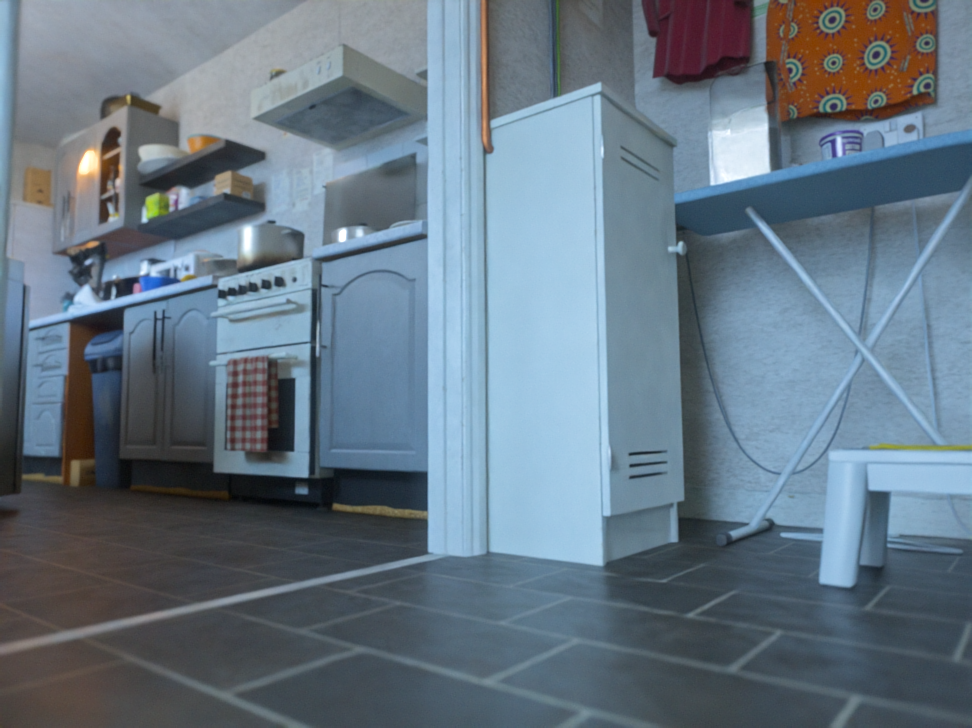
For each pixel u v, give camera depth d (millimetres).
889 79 1867
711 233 2102
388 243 2265
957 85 1833
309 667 851
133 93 4142
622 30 2369
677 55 2218
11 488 2784
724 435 2152
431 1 1746
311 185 3498
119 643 953
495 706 727
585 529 1488
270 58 3792
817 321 2008
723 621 1036
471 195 1665
